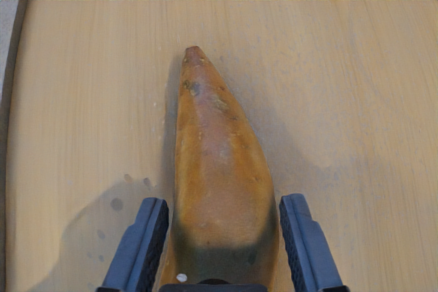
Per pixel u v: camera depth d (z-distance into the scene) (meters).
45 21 0.214
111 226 0.164
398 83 0.193
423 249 0.153
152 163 0.177
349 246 0.157
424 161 0.173
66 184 0.172
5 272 0.151
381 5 0.216
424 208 0.162
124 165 0.177
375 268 0.151
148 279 0.096
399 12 0.214
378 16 0.212
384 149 0.177
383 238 0.158
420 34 0.207
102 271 0.154
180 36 0.207
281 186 0.172
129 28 0.209
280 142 0.181
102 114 0.188
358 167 0.174
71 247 0.159
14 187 0.170
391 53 0.201
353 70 0.197
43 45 0.206
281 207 0.128
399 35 0.206
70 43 0.206
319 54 0.201
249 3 0.215
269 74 0.196
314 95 0.191
